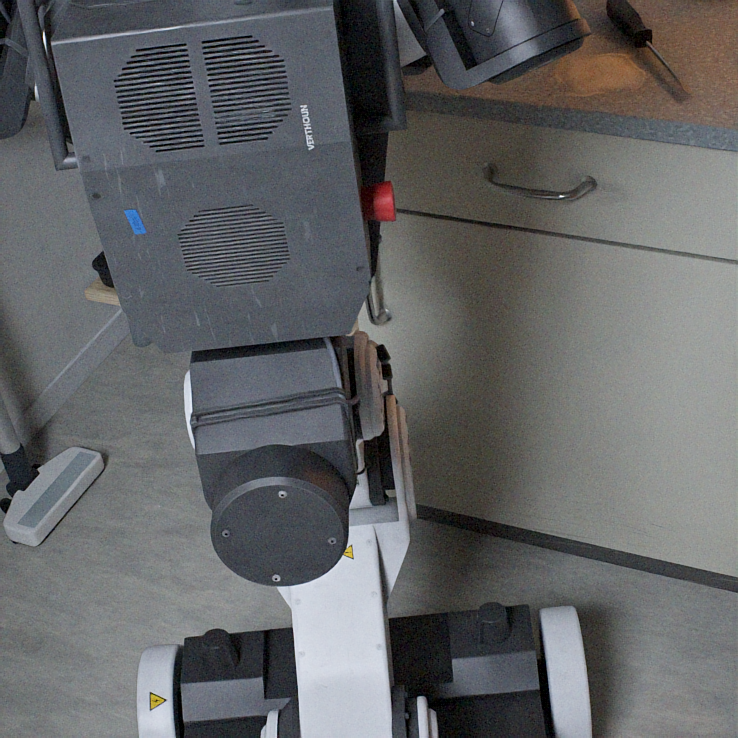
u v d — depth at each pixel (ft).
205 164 3.566
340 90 3.467
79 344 9.209
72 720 7.147
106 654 7.465
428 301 6.758
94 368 9.356
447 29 3.876
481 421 7.064
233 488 3.997
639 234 6.046
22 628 7.672
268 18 3.376
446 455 7.305
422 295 6.752
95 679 7.340
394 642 6.471
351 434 4.159
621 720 6.770
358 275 3.841
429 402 7.138
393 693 5.588
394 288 6.800
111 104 3.479
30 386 8.836
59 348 9.029
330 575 5.653
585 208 6.085
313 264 3.808
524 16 3.797
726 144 5.533
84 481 8.393
